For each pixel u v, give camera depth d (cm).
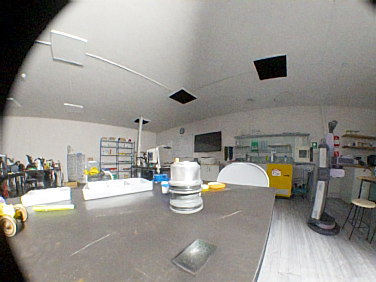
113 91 166.9
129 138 454.3
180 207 24.1
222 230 18.1
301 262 66.5
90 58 63.7
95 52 59.9
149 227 16.7
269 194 40.5
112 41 59.3
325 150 103.9
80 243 7.4
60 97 89.7
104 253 8.1
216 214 24.5
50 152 145.1
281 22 59.8
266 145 308.1
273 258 78.6
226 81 197.6
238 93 241.6
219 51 120.6
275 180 245.4
